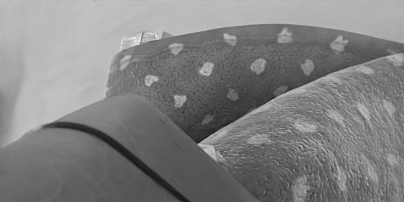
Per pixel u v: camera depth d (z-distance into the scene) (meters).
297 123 0.097
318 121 0.101
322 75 0.159
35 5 0.291
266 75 0.153
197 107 0.144
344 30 0.172
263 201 0.073
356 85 0.123
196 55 0.147
